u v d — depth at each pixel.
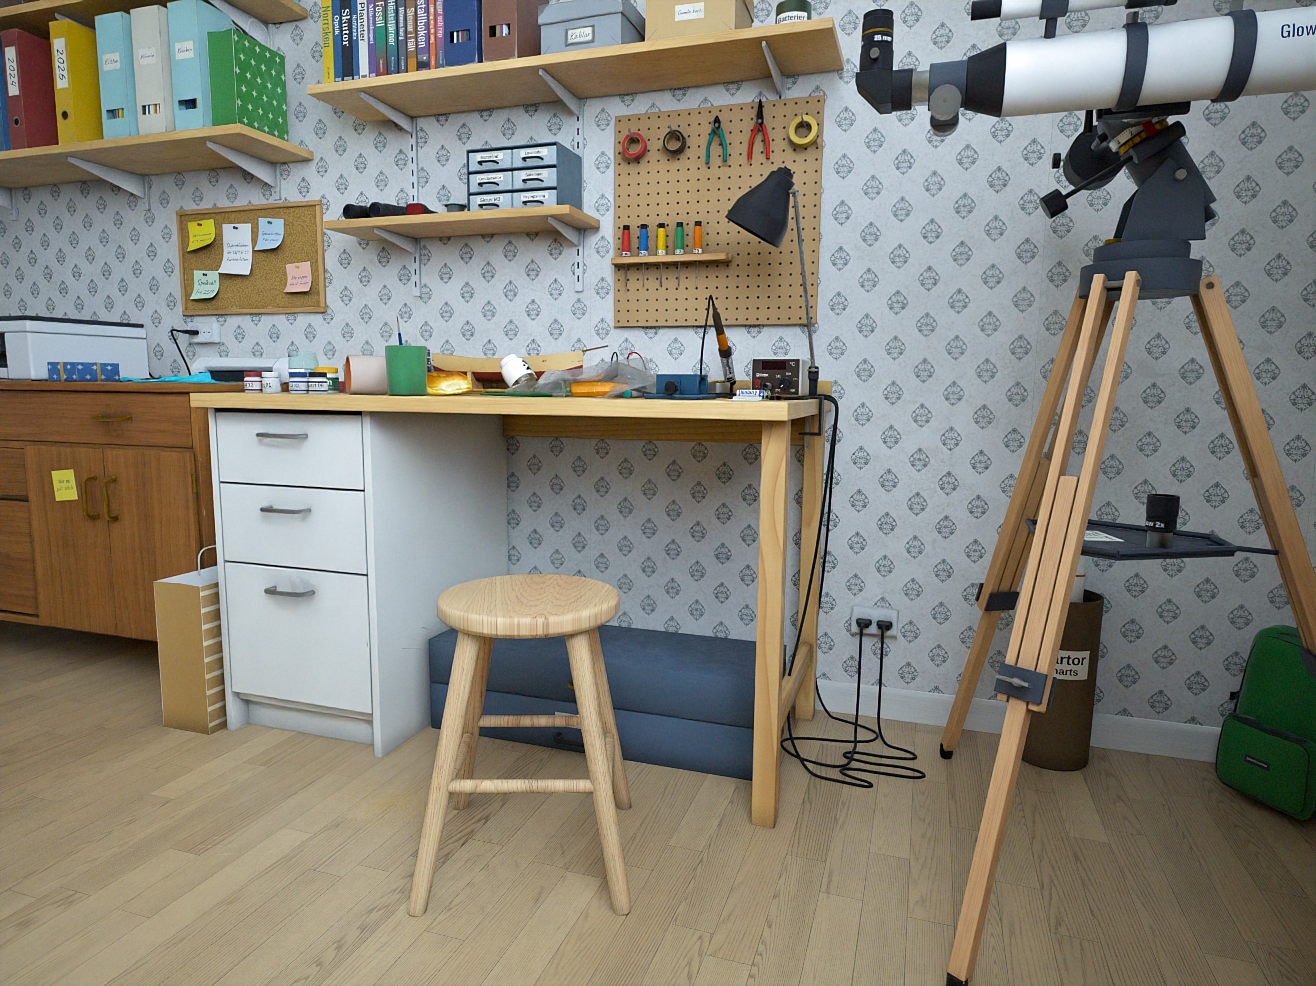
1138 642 1.765
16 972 1.090
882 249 1.836
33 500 2.114
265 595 1.771
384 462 1.682
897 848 1.404
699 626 2.086
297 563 1.732
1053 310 1.741
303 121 2.282
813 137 1.801
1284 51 0.938
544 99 2.010
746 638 2.049
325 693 1.750
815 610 1.902
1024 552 1.504
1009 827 1.475
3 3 2.243
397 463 1.723
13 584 2.204
